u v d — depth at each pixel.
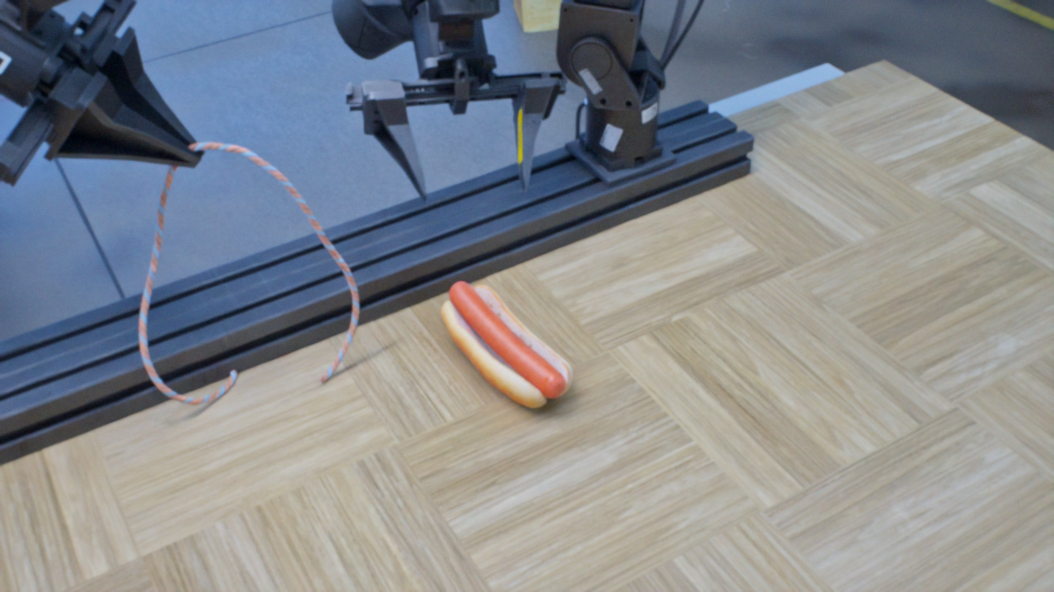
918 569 0.623
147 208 2.238
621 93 0.814
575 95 2.560
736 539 0.642
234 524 0.660
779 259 0.851
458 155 2.367
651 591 0.616
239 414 0.733
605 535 0.647
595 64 0.803
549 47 2.755
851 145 0.977
